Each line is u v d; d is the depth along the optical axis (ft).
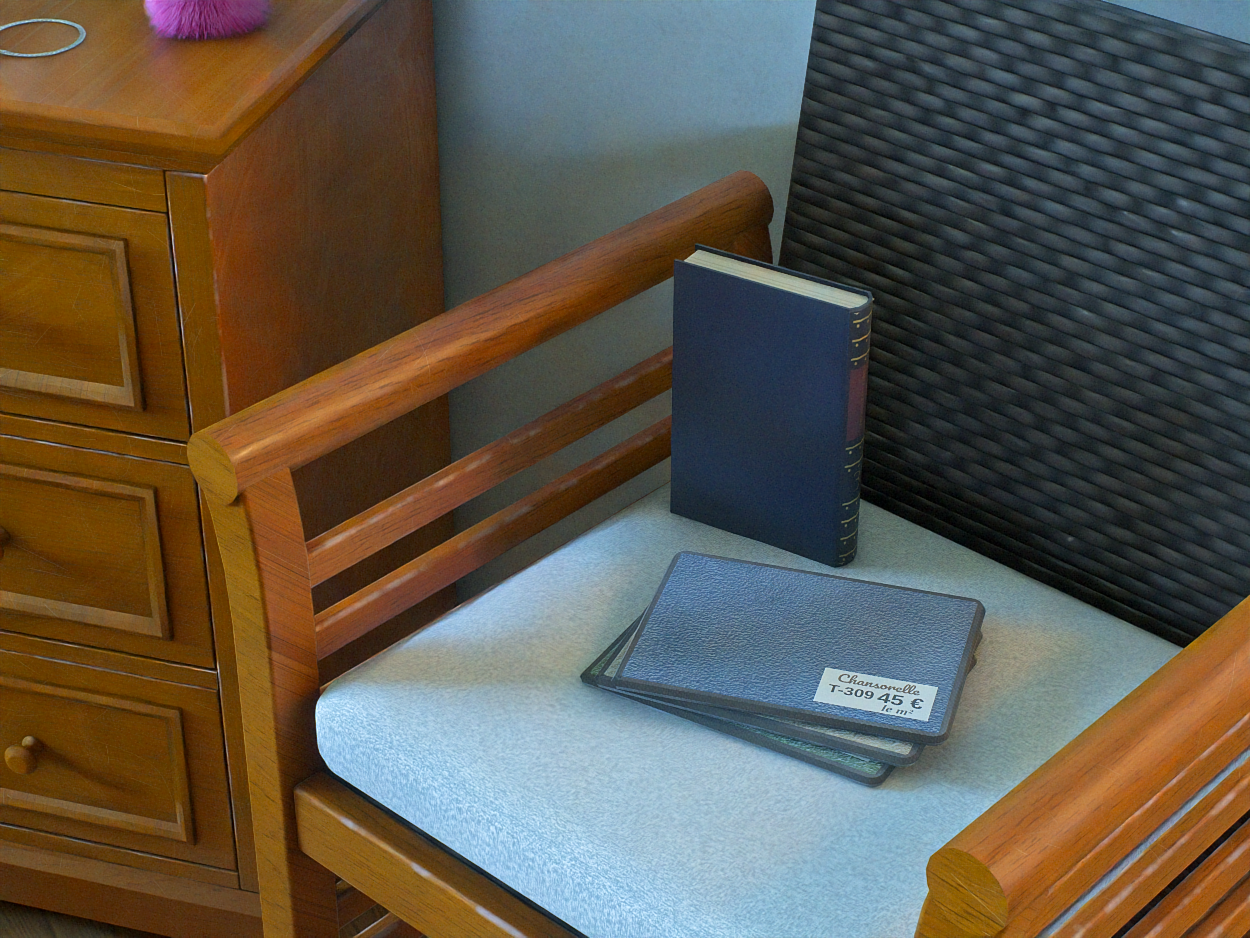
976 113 5.331
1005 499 5.542
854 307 5.046
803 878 4.521
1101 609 5.442
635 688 4.893
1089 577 5.441
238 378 5.446
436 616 7.106
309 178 5.666
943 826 4.650
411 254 6.420
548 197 6.524
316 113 5.646
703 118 6.274
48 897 6.375
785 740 4.819
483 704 4.971
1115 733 4.029
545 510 5.596
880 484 5.776
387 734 4.937
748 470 5.382
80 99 5.089
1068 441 5.387
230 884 6.201
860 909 4.455
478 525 5.480
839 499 5.283
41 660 5.989
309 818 5.222
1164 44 4.989
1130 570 5.363
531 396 6.869
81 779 6.164
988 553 5.614
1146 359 5.200
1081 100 5.146
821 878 4.522
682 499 5.527
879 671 4.925
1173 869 4.590
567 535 7.083
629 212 6.477
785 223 5.780
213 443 4.823
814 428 5.229
